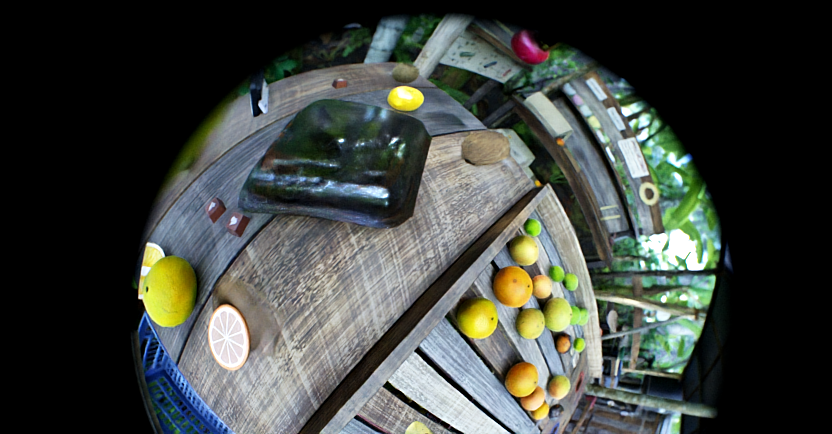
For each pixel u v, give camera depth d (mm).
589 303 499
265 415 149
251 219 134
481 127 309
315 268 188
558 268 411
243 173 108
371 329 222
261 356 155
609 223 1132
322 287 193
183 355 78
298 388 177
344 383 204
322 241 189
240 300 138
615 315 1518
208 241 99
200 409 229
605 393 887
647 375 1864
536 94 452
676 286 1085
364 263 215
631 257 1398
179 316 60
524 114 635
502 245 251
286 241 166
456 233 273
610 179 797
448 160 264
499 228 274
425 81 224
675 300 1317
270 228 152
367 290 218
